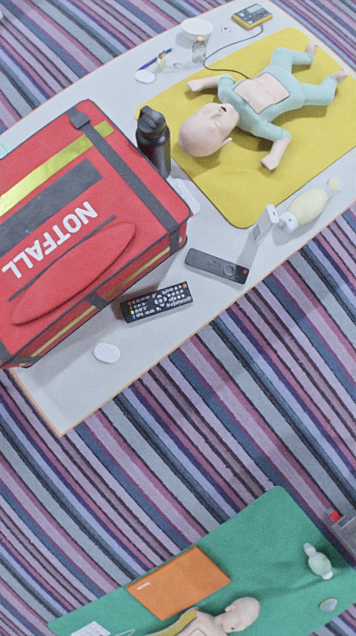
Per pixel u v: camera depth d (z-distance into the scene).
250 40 1.038
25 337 0.739
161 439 1.629
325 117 1.000
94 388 0.926
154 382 1.656
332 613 1.505
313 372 1.658
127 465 1.616
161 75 1.020
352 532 1.382
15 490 1.598
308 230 0.968
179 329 0.941
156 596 1.500
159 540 1.575
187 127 0.875
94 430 1.633
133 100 1.010
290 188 0.974
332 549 1.554
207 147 0.898
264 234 0.870
